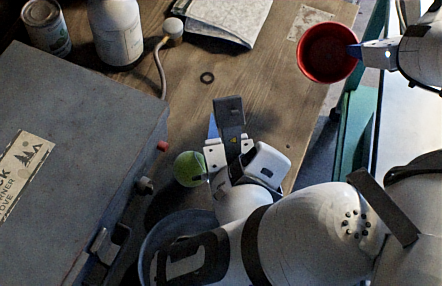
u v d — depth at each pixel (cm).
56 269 81.0
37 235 83.5
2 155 90.0
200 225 98.1
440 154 49.0
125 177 89.2
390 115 115.5
